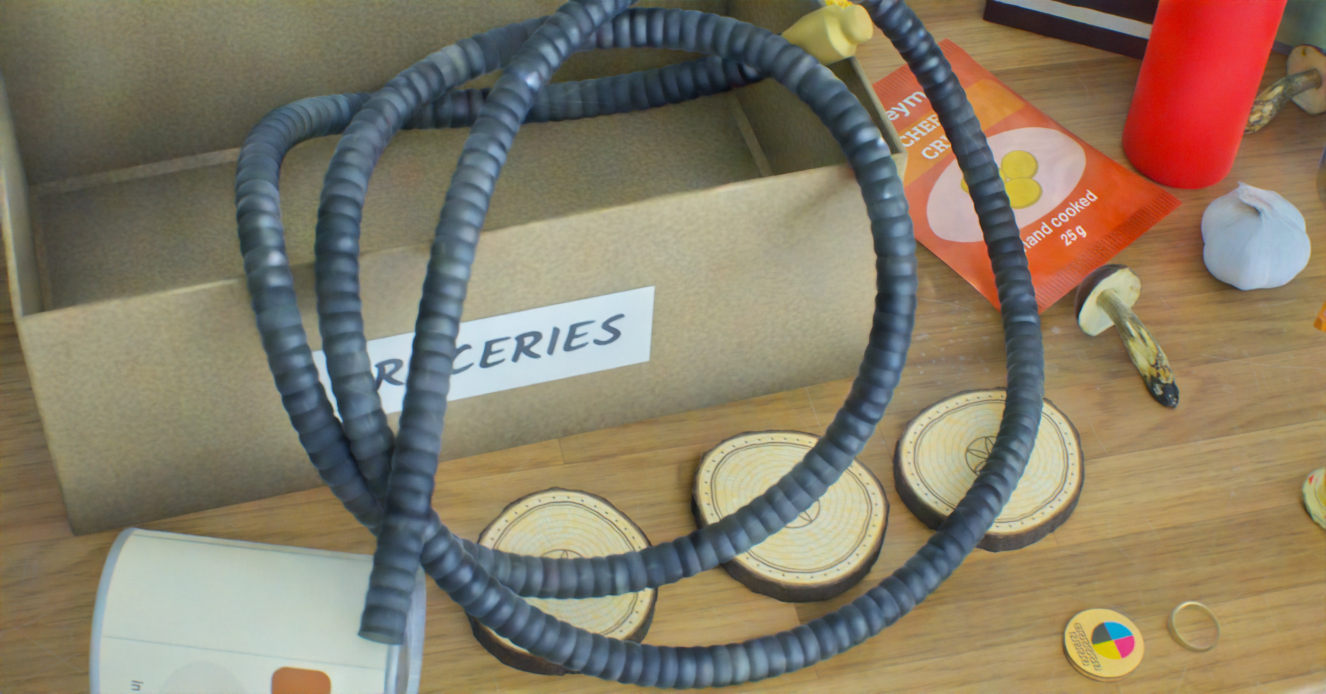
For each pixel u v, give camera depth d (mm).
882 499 843
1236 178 993
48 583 810
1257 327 929
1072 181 967
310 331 776
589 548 822
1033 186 961
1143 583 834
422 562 746
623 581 795
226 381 783
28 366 747
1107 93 1028
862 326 874
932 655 808
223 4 900
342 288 735
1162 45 940
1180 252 958
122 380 766
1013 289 893
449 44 956
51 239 926
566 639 763
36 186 943
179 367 770
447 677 792
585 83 868
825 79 794
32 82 899
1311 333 929
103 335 745
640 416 874
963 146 906
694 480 846
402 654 755
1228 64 924
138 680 719
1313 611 828
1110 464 874
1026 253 937
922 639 813
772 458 855
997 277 901
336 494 745
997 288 902
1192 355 916
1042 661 808
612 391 856
